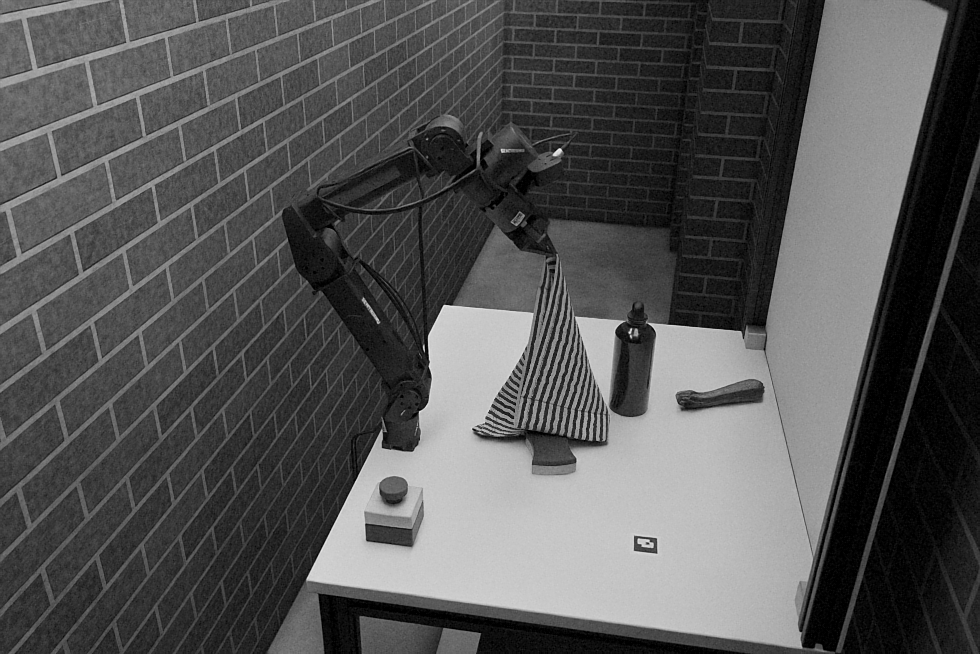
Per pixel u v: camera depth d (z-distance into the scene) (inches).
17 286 45.93
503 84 185.01
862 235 43.12
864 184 43.60
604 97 182.20
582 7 174.91
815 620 40.45
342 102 90.99
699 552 47.17
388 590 44.34
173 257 61.04
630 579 45.27
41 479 49.42
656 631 42.44
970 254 39.21
